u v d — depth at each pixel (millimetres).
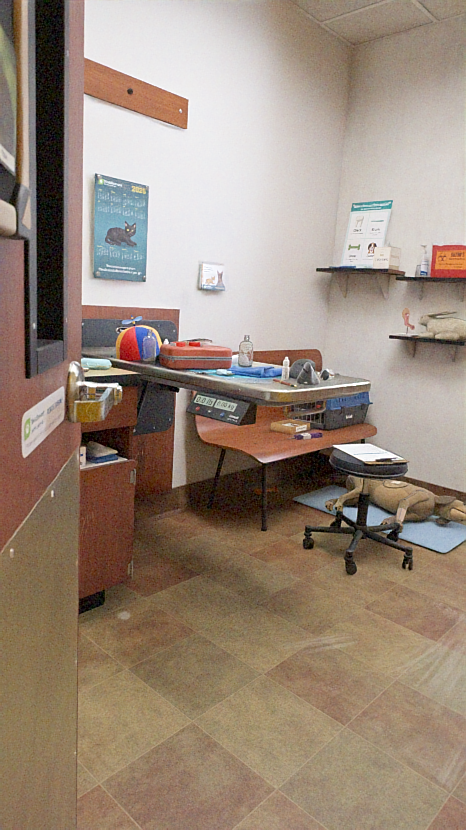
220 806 1319
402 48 3289
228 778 1398
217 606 2180
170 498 3057
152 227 2655
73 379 766
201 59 2684
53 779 787
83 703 1622
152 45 2480
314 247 3583
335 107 3482
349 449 2697
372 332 3607
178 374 1935
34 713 656
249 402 1720
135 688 1697
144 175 2571
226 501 3328
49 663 726
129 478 2021
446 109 3154
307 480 3827
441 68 3150
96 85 2305
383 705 1692
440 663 1913
